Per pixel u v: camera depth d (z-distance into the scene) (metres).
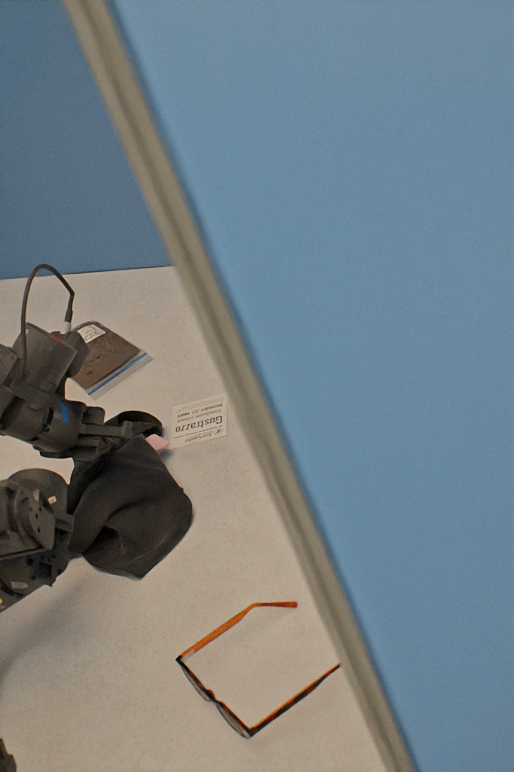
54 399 1.532
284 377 0.744
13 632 1.588
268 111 0.743
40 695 1.499
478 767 1.005
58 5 1.887
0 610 1.492
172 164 0.656
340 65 0.838
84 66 1.936
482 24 1.110
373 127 0.882
